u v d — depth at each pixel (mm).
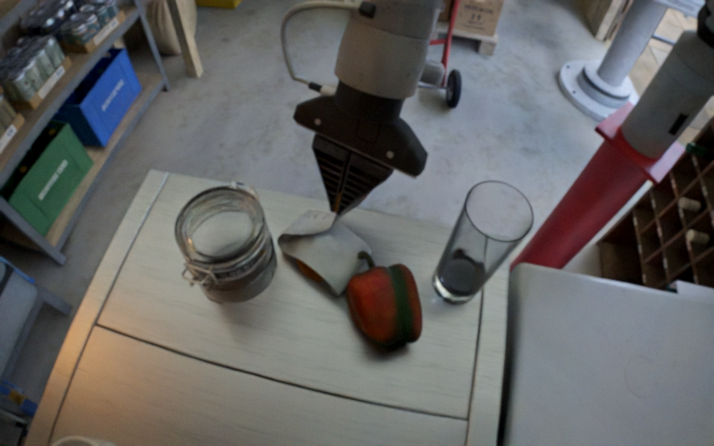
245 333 449
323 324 458
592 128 1986
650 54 2459
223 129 1894
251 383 421
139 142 1852
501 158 1842
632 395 503
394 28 291
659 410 489
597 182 672
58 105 1304
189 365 428
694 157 1023
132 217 524
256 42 2264
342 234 477
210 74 2110
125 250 498
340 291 457
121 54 1658
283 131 1890
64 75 1350
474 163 1819
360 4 285
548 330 558
